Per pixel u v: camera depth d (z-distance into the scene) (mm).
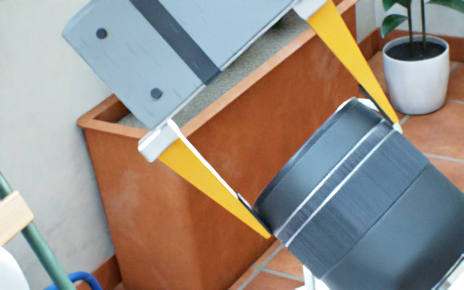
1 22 2124
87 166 2410
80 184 2400
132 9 621
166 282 2432
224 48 631
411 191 653
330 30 658
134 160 2293
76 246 2423
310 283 1030
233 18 628
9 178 2211
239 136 2404
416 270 644
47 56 2247
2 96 2158
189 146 669
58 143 2318
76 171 2382
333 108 2763
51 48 2253
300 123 2630
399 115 3125
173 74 632
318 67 2655
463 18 3313
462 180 2774
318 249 663
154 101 634
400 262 643
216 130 2321
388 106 674
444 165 2850
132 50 626
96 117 2351
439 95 3090
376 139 663
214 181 672
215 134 2321
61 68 2288
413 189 654
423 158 679
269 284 2489
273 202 669
